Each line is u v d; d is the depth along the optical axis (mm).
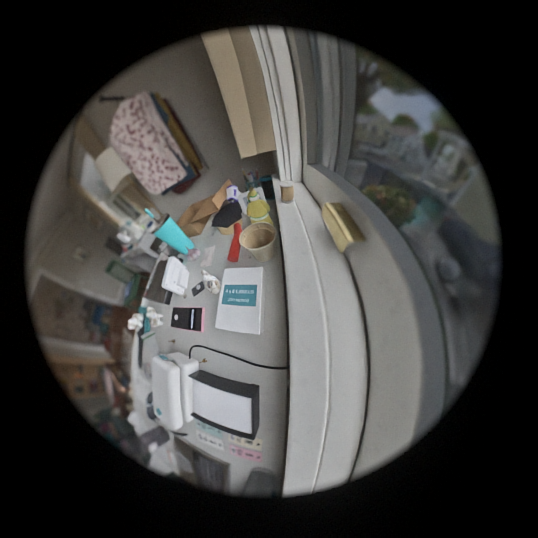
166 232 285
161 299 278
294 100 81
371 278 82
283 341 194
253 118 83
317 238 155
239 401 109
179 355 181
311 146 154
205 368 181
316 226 167
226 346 208
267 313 233
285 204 217
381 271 68
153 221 965
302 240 159
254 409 95
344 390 52
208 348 203
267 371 165
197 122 327
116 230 1008
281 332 205
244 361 178
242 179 791
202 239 432
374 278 77
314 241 153
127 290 851
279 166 243
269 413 106
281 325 213
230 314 206
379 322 63
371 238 77
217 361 190
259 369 170
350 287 109
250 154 126
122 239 896
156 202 835
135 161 258
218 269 328
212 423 73
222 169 692
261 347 196
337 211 112
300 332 99
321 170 155
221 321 201
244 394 114
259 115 80
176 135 287
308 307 111
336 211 113
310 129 120
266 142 120
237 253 304
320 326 97
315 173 169
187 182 617
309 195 221
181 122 255
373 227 72
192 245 413
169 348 216
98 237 924
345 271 120
